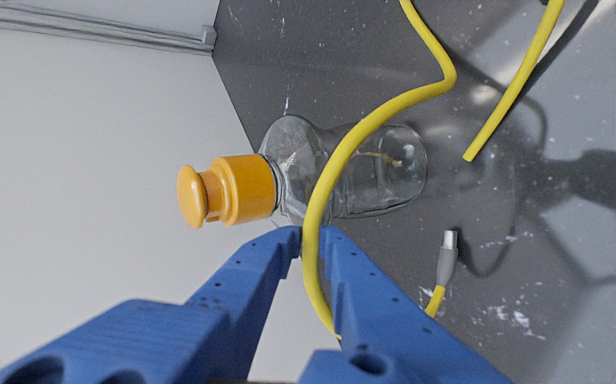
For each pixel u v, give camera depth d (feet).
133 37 1.259
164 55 1.355
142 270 0.853
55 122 0.957
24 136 0.890
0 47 1.001
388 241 0.787
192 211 0.377
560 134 0.477
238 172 0.400
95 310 0.754
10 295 0.694
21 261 0.736
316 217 0.311
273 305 0.983
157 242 0.913
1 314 0.671
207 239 0.994
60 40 1.130
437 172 0.651
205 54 1.482
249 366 0.213
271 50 1.082
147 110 1.151
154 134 1.110
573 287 0.493
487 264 0.596
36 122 0.928
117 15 1.219
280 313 0.980
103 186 0.923
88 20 1.168
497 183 0.560
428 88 0.383
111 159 0.981
